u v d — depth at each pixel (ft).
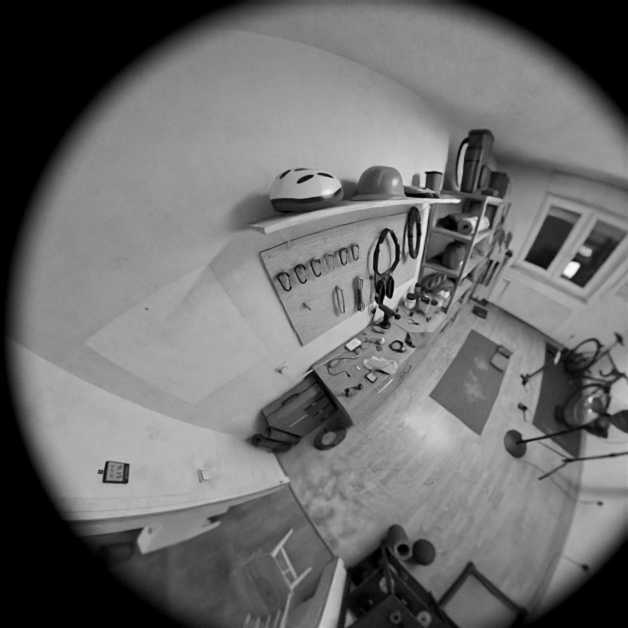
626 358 2.666
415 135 1.998
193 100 0.529
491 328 7.704
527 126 1.488
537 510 2.247
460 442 4.369
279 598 1.234
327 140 1.436
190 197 1.012
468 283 5.913
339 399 3.252
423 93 1.403
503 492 2.952
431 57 0.702
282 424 3.516
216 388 2.393
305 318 2.954
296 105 0.998
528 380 5.224
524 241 5.962
